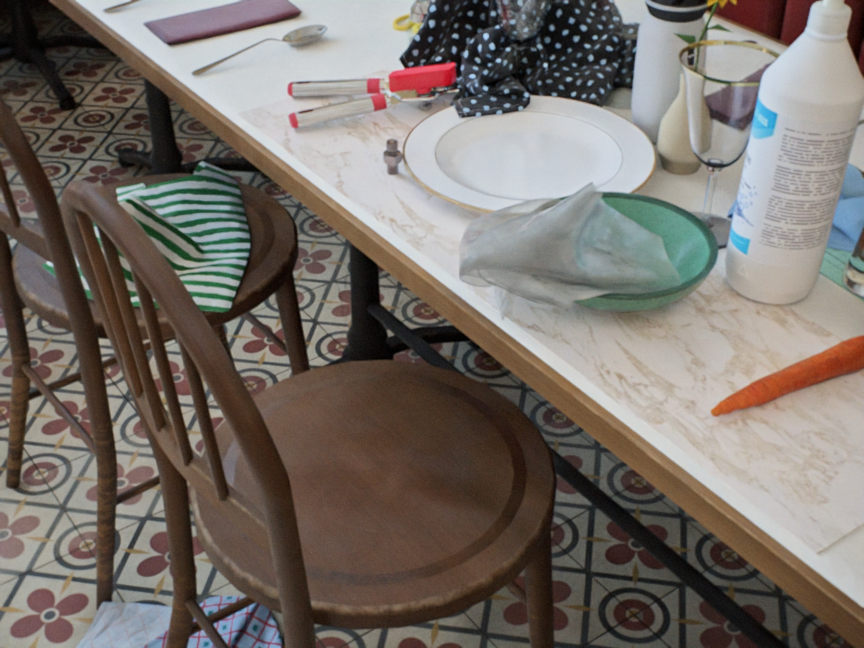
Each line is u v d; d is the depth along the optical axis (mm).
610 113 1343
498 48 1413
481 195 1205
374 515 1281
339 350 2275
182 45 1578
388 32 1604
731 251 1081
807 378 972
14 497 1966
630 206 1141
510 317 1071
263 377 2212
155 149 2608
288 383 1464
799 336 1043
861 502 879
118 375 2223
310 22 1636
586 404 976
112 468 1668
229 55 1522
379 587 1199
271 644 1707
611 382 995
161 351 1035
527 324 1063
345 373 1478
